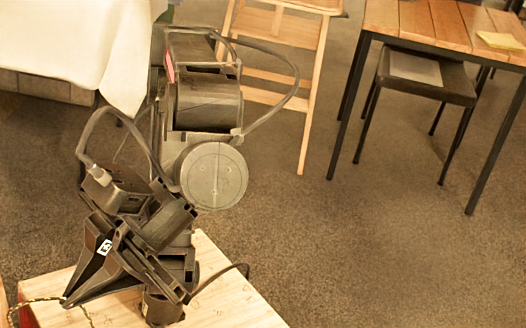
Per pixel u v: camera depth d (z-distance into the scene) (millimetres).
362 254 2269
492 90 4037
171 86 583
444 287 2189
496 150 2462
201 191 519
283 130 3012
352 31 4599
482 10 2779
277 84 3487
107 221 580
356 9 5144
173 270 818
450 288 2190
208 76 587
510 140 3396
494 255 2415
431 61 2894
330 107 3346
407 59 2857
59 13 1936
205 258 1038
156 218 568
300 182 2625
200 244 1068
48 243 2018
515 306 2169
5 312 594
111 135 2680
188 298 555
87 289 566
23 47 2002
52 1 1913
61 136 2600
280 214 2395
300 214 2420
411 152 3055
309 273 2123
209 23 4178
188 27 792
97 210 589
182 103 569
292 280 2076
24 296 898
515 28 2604
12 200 2176
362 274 2170
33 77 2798
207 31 799
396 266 2244
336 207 2508
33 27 1963
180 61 646
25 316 929
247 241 2214
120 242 570
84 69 1985
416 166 2937
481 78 2963
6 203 2156
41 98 2854
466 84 2709
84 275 579
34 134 2576
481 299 2168
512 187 2928
